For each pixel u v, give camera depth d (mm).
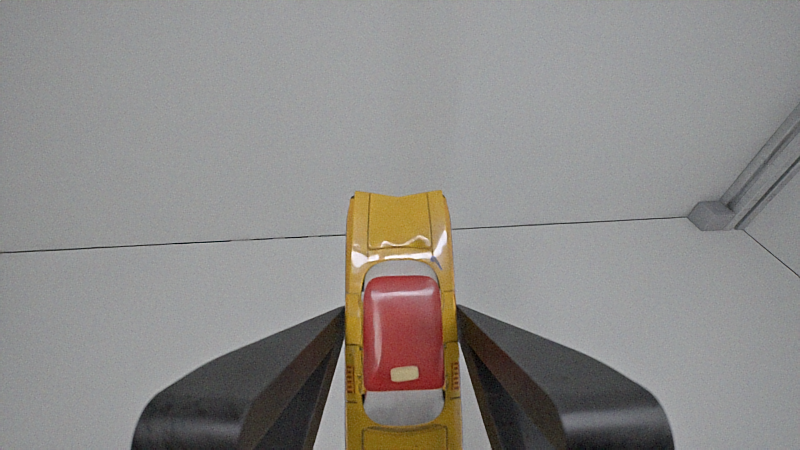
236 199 478
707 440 365
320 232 538
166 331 415
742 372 423
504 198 544
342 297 464
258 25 349
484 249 544
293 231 529
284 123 418
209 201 474
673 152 530
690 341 449
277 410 80
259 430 72
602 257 547
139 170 432
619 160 526
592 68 426
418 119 438
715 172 570
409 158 473
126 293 448
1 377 367
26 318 416
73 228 473
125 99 376
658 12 393
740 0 397
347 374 126
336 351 128
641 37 409
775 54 447
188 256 498
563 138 487
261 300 453
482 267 517
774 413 390
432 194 140
